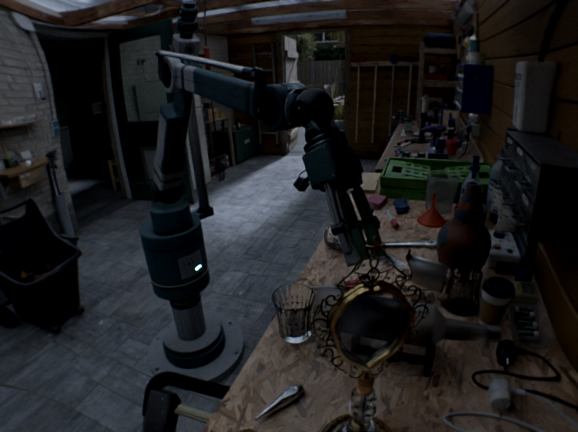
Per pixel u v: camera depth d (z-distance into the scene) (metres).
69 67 6.309
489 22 1.735
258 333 2.080
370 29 5.093
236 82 0.823
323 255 1.019
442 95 5.110
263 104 0.713
